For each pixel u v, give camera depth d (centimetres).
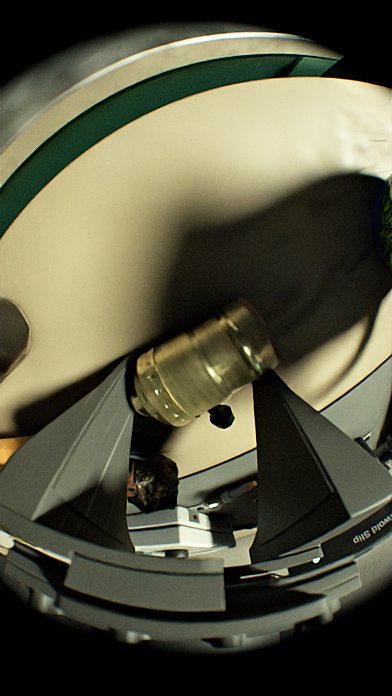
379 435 19.6
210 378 6.7
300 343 10.6
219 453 14.4
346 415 14.5
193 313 9.2
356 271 9.0
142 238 7.5
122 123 5.7
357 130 5.0
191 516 18.2
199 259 8.2
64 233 6.9
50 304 8.1
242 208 7.3
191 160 6.2
